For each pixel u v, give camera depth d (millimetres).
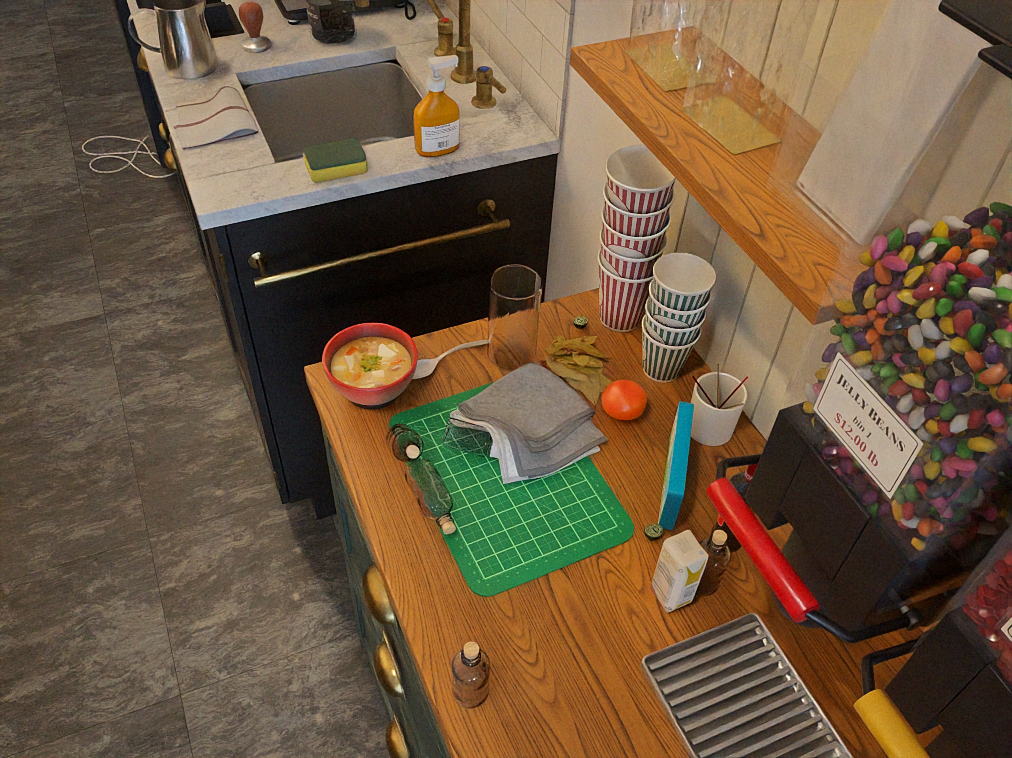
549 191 1704
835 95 917
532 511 1118
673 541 978
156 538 2092
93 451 2254
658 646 1006
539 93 1632
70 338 2514
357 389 1157
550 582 1055
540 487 1143
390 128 1931
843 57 893
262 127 1818
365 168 1512
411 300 1758
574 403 1222
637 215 1154
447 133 1533
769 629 1024
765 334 1146
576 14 1441
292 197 1475
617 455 1185
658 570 1008
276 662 1901
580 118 1528
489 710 950
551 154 1643
